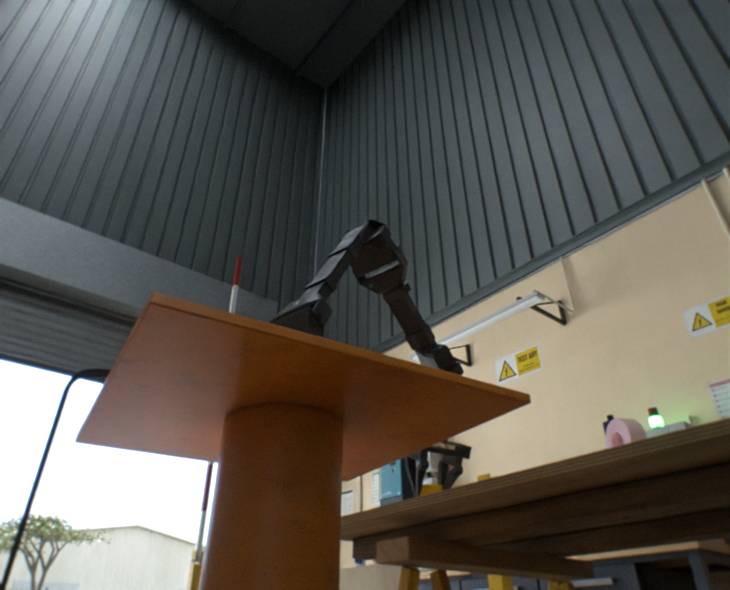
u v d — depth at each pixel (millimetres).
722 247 3214
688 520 942
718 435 591
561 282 4046
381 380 573
